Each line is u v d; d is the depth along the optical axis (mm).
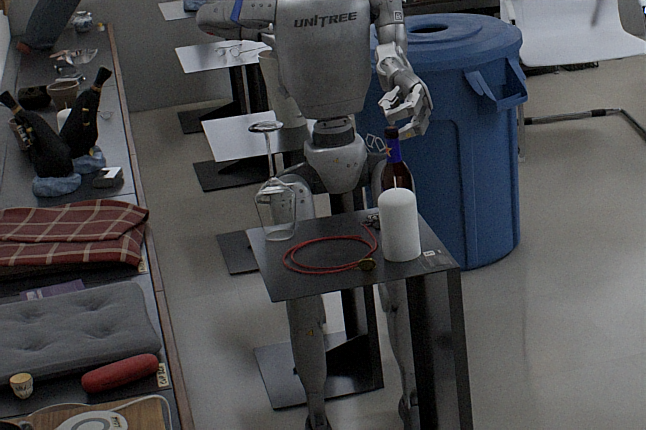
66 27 5633
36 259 2827
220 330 3512
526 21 5029
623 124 5139
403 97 2442
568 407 2979
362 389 3118
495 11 6156
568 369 3166
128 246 2888
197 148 5206
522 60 4630
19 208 3121
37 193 3393
